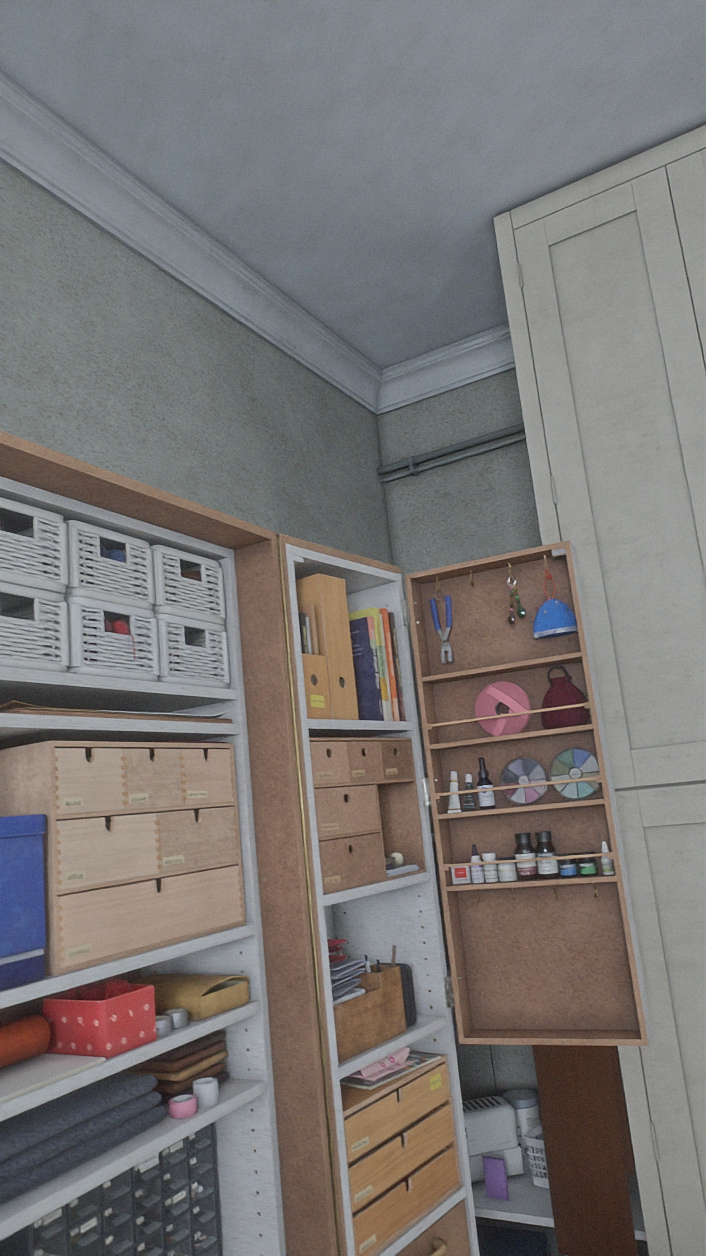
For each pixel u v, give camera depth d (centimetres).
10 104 186.1
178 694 148.5
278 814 156.9
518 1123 251.4
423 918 186.1
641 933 199.8
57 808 123.8
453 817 187.3
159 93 191.8
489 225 247.9
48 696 136.5
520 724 187.8
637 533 212.7
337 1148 147.2
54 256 198.4
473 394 313.6
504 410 306.6
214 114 199.1
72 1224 124.9
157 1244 137.7
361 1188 151.1
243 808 158.7
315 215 236.3
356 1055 158.3
